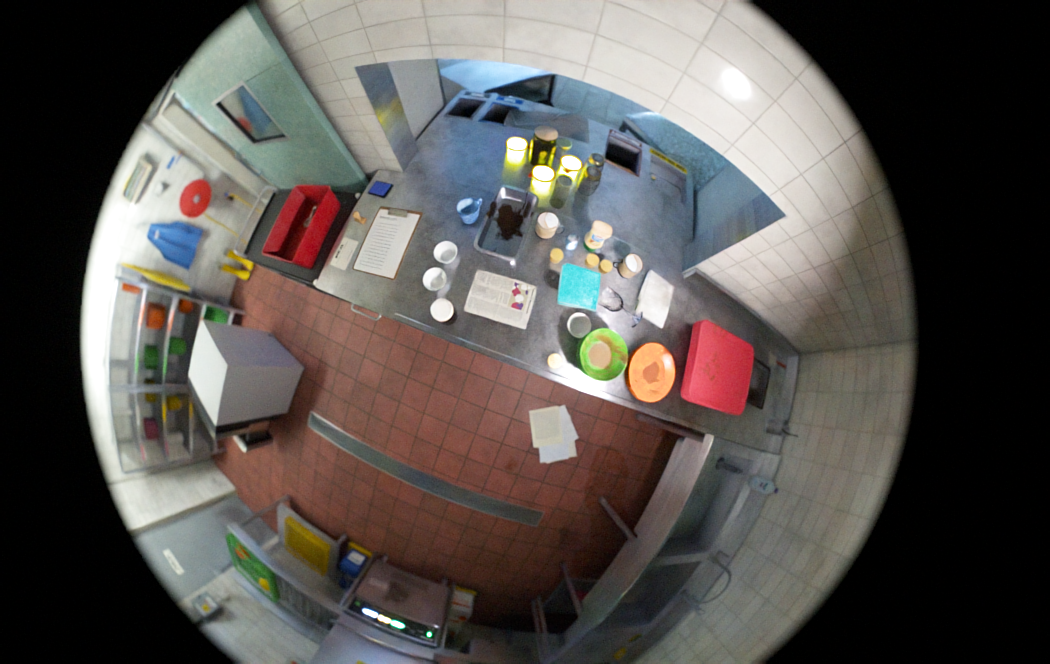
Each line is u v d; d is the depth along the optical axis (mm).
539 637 1124
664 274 1014
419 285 999
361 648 582
